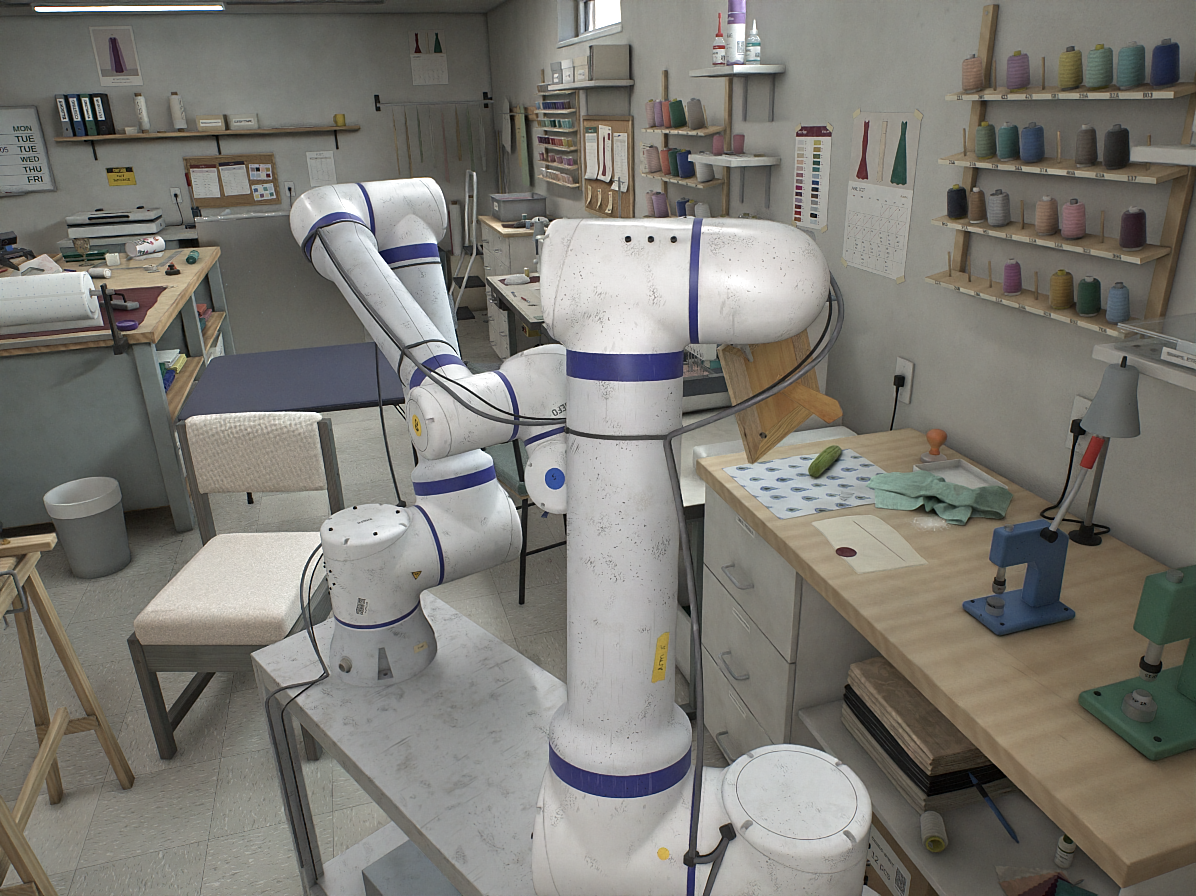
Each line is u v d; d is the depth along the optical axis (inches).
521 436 46.36
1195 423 58.99
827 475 77.46
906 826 60.17
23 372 130.65
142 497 142.69
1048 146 68.04
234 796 88.86
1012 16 69.71
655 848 34.36
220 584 92.43
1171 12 56.53
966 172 76.39
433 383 44.13
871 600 58.17
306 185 281.39
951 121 78.34
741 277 29.68
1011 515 69.33
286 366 138.82
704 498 86.41
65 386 133.13
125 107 258.51
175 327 176.54
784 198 109.64
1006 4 70.13
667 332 31.33
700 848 34.14
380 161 285.50
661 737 34.56
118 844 83.16
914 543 65.42
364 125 280.13
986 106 73.89
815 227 103.32
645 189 158.27
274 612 87.36
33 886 66.88
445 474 60.71
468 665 62.00
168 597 90.34
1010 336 74.88
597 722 34.26
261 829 84.66
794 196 107.08
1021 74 66.10
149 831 84.64
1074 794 41.50
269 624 87.06
